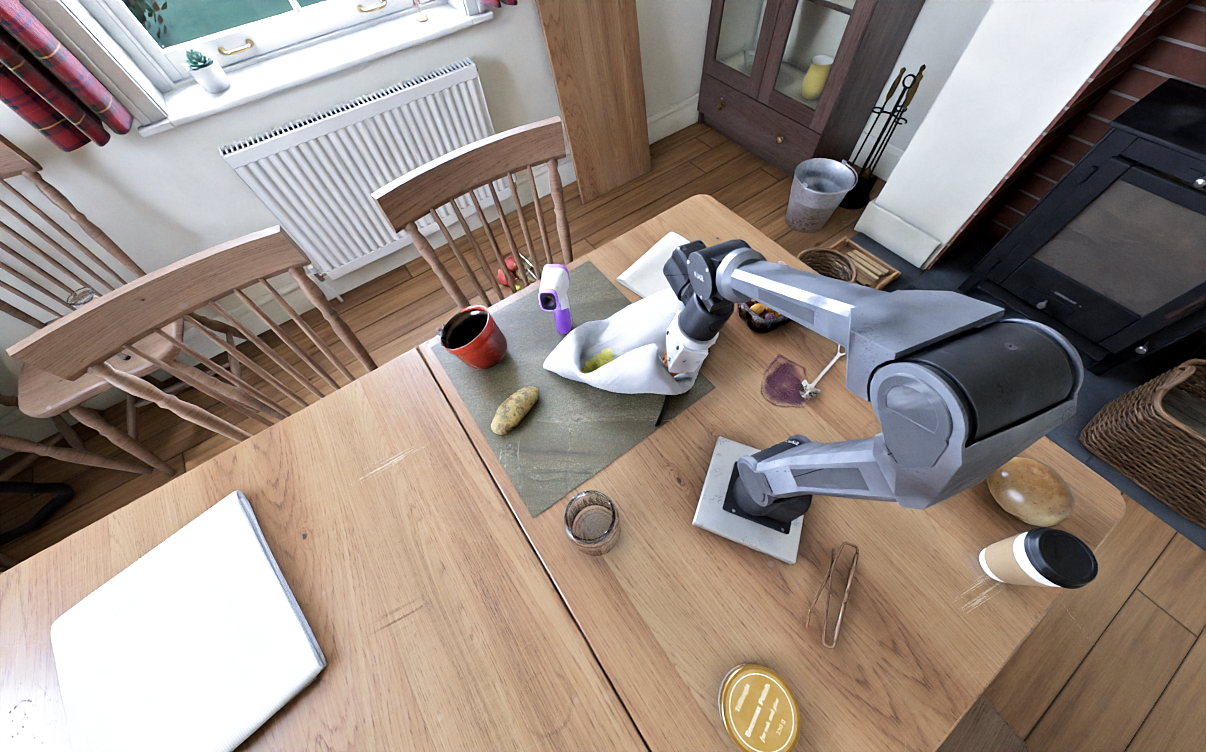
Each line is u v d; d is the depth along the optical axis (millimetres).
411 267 1987
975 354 224
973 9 1557
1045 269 1430
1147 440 1216
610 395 728
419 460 687
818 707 500
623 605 565
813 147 1941
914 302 272
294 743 509
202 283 782
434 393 751
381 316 1840
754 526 591
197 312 1637
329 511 652
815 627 541
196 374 1334
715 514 602
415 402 744
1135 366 1509
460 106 1592
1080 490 608
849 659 522
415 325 1804
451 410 732
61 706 541
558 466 668
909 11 1626
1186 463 1172
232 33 1312
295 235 1572
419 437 708
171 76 1299
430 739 504
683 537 605
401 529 632
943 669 512
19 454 1586
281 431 728
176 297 772
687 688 516
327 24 1422
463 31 1510
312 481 679
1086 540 575
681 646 538
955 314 253
